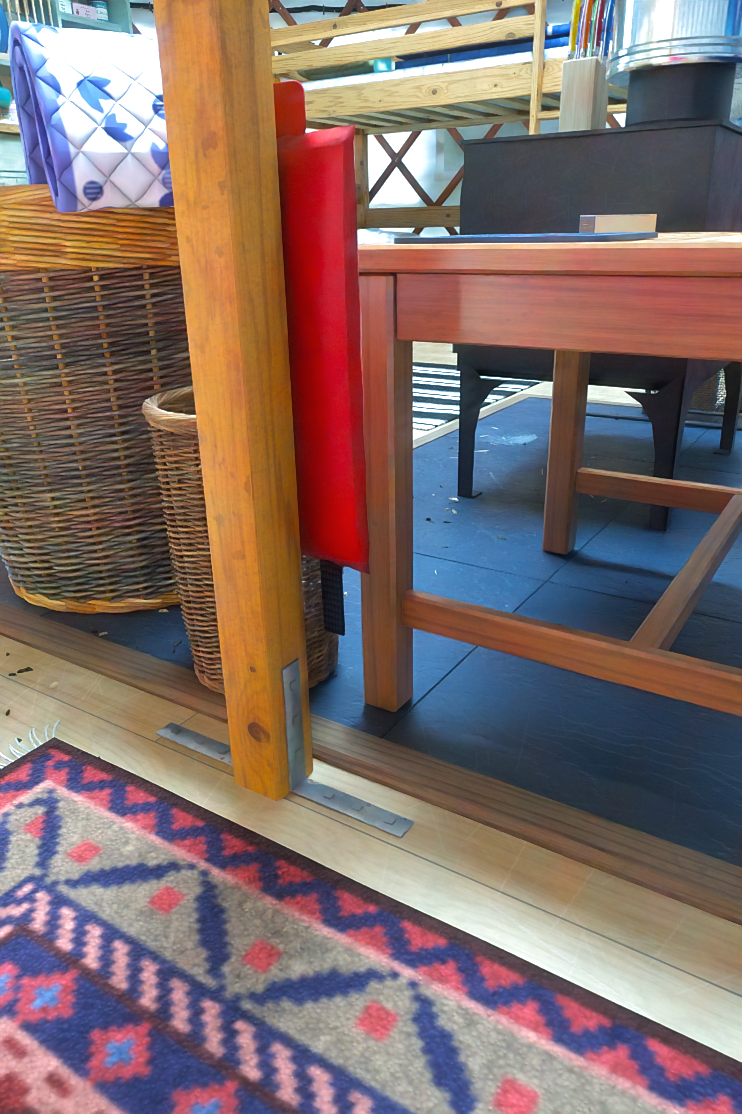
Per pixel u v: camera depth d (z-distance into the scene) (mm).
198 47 496
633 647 660
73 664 934
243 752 706
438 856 638
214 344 569
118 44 769
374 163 4436
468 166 1251
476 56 3164
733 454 1681
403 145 4352
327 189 552
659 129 1093
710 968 538
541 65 2919
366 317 673
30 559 1022
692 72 1073
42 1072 475
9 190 790
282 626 658
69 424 905
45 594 1054
